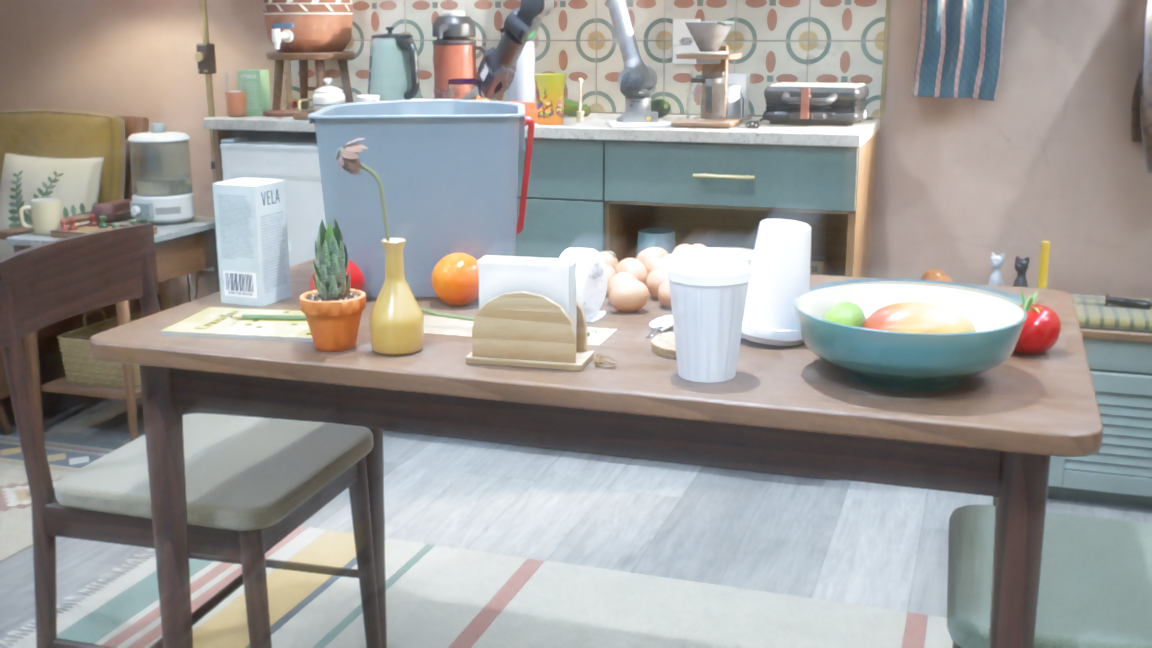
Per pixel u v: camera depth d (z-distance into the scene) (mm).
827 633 2353
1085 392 1321
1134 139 3076
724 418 1301
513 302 1410
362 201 1730
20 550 2739
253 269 1723
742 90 3269
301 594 2522
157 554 1655
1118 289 3198
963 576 1535
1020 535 1273
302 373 1458
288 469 1911
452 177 1724
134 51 3993
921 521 2885
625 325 1619
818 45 3290
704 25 2976
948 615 1456
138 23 3964
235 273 1737
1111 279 3198
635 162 3056
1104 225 3173
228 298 1751
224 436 2064
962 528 1679
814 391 1329
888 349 1265
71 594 2535
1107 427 2917
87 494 1832
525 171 1925
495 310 1418
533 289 1413
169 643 1683
